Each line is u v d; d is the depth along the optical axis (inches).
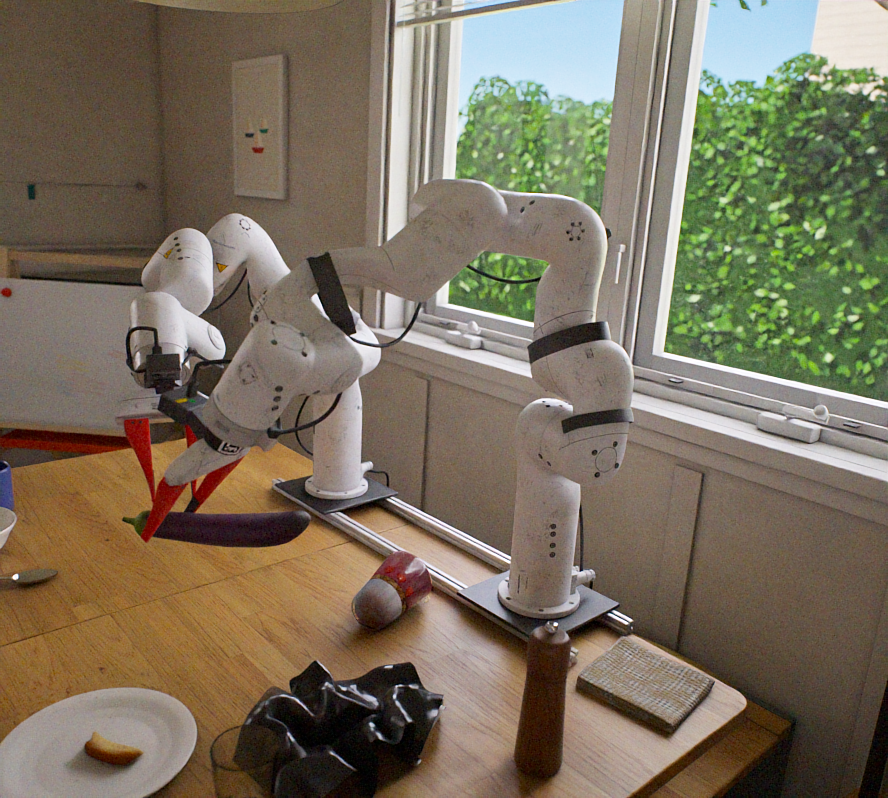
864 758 55.11
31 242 120.01
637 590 68.49
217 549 54.25
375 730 33.26
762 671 60.53
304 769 32.52
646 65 63.86
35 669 40.38
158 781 32.54
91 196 124.02
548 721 34.26
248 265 59.13
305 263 35.72
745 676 61.70
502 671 42.48
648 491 66.16
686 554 63.76
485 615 47.56
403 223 88.84
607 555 70.47
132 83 123.99
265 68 100.58
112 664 41.15
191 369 47.43
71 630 43.92
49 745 34.79
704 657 64.30
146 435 40.70
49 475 65.28
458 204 36.90
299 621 46.10
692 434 60.24
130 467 68.02
